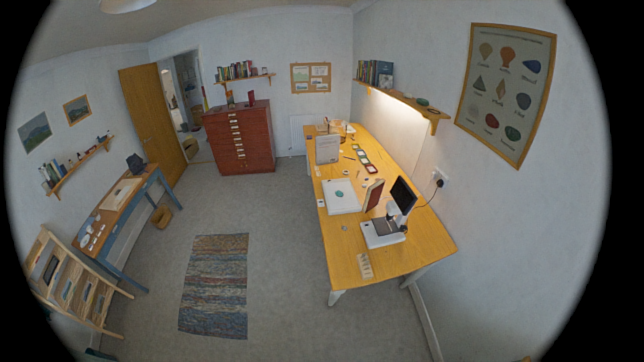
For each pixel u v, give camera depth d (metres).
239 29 1.795
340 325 0.966
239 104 2.258
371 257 0.763
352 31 1.949
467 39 0.499
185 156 2.849
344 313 1.049
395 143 1.459
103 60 0.871
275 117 2.609
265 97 2.412
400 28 1.015
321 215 1.013
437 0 0.558
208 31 1.724
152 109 1.854
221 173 2.561
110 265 0.668
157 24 1.085
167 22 1.164
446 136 0.835
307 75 2.278
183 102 4.070
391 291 1.149
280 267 1.424
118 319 0.583
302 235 1.722
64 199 0.525
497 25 0.290
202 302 1.052
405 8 0.862
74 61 0.467
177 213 1.907
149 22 0.937
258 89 2.331
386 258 0.747
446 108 0.798
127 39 1.013
